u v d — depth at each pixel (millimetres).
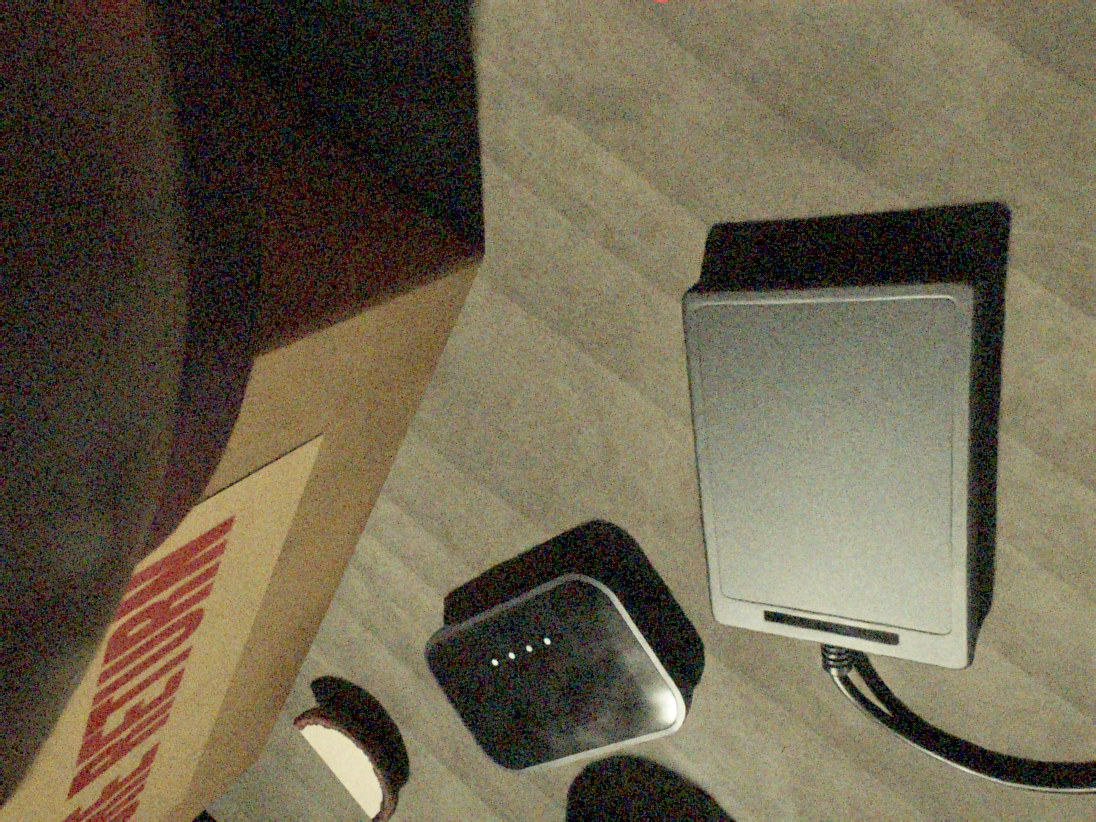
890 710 254
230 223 59
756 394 222
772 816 291
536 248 253
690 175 223
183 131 56
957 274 191
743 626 251
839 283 202
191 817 404
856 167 204
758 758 284
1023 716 235
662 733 282
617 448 265
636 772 315
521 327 266
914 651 228
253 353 63
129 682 248
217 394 62
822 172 207
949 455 205
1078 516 210
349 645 372
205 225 57
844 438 215
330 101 269
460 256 253
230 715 350
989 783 248
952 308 192
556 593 281
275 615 316
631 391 255
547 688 300
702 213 225
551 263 252
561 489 282
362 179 261
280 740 427
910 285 195
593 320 252
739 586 246
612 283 245
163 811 359
